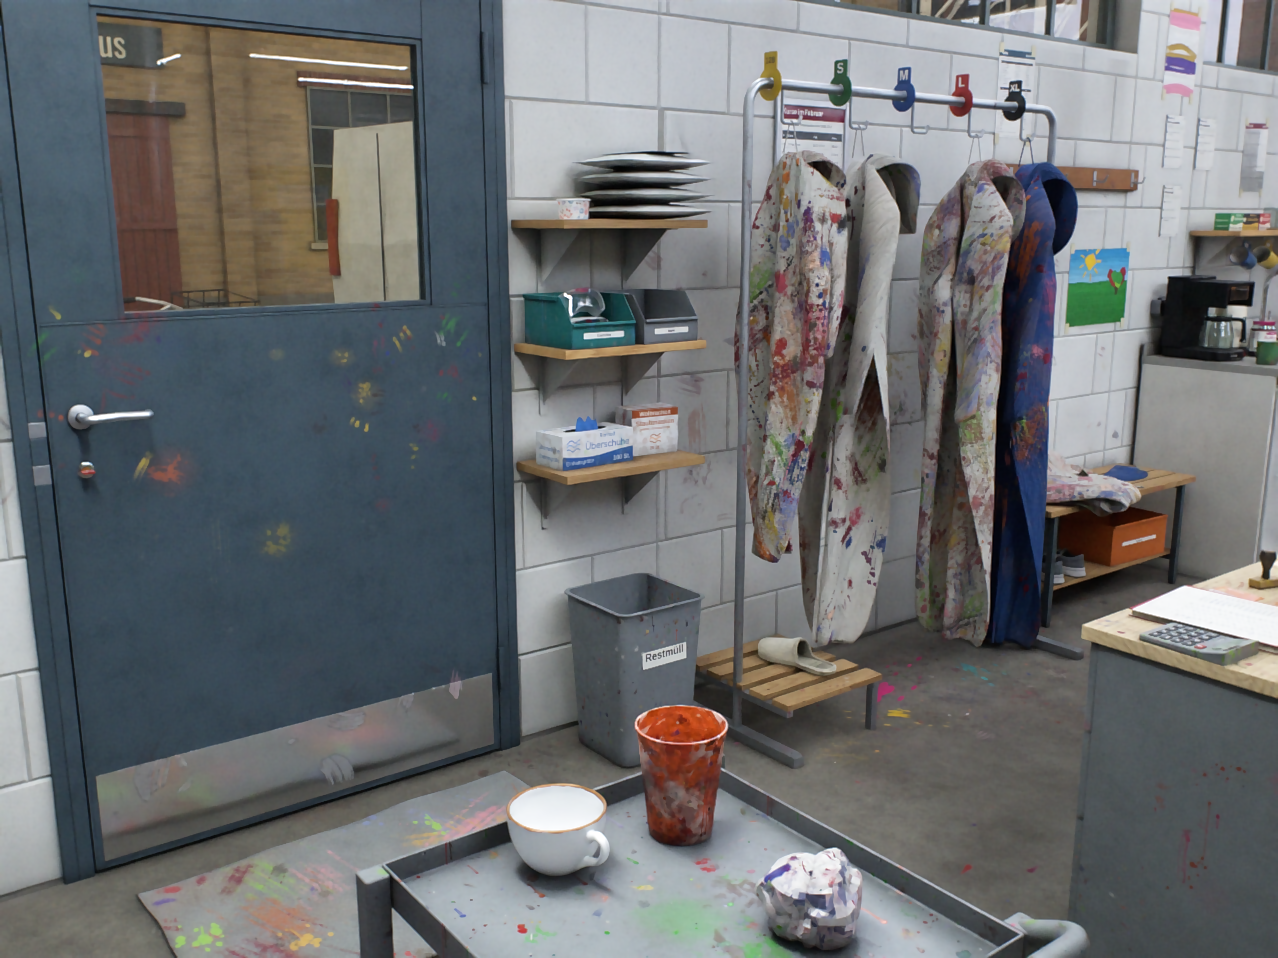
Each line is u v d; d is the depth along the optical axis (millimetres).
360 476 2891
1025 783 3104
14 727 2516
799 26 3523
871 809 2967
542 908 1077
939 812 2952
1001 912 2524
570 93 3081
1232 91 5091
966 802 3003
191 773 2758
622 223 2949
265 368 2701
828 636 3516
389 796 3035
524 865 1150
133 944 2412
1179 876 1987
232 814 2838
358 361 2837
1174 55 4761
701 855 1168
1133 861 2054
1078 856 2147
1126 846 2061
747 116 3016
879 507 3484
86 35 2363
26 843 2571
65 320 2429
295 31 2616
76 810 2612
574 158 3123
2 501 2431
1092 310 4716
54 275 2402
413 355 2922
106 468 2528
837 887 1006
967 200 3617
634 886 1113
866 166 3267
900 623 4318
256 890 2595
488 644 3207
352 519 2898
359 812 2952
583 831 1104
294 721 2896
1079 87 4415
